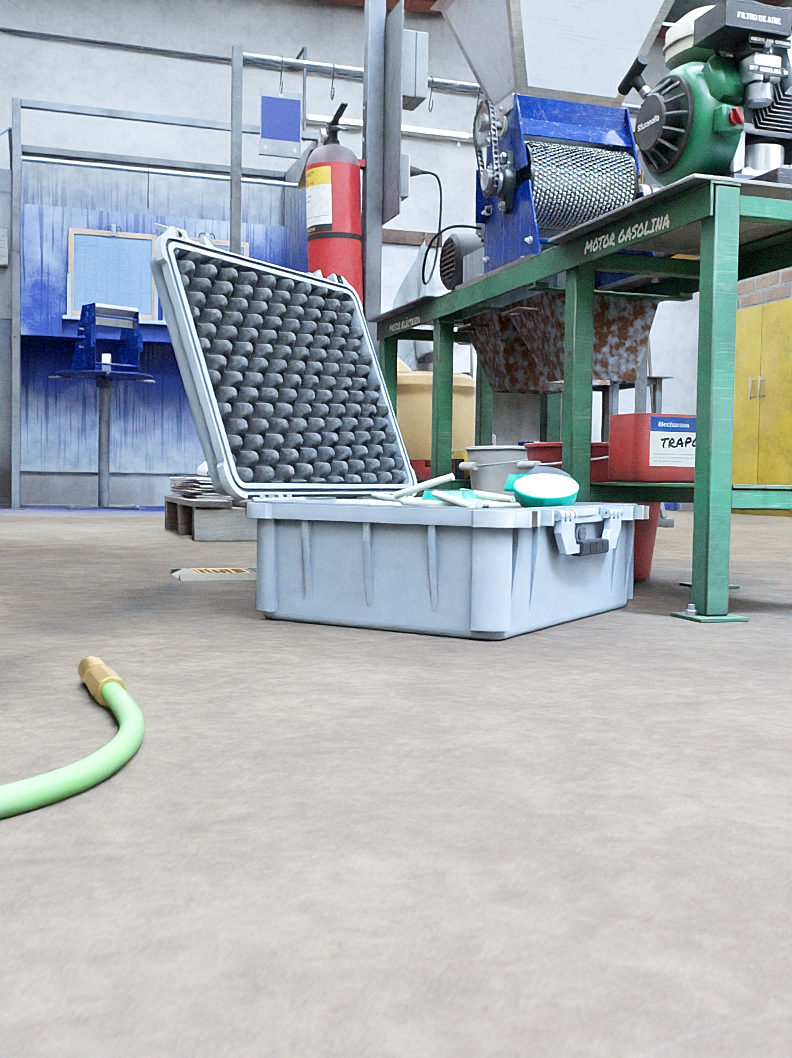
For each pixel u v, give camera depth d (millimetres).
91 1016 409
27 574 2161
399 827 636
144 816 649
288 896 529
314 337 1882
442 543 1392
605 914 514
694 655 1286
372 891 537
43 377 6668
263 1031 400
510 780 740
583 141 2345
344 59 7163
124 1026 402
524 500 1534
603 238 1876
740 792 720
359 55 7193
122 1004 419
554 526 1458
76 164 6199
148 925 493
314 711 946
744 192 1647
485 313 2496
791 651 1329
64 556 2637
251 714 930
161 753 796
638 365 2251
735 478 7185
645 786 730
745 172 1748
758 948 479
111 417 6800
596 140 2356
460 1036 399
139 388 6844
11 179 5751
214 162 6937
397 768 765
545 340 2263
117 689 918
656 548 3337
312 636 1389
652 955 470
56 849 590
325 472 1752
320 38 7109
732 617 1606
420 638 1387
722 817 665
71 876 551
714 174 1811
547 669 1175
